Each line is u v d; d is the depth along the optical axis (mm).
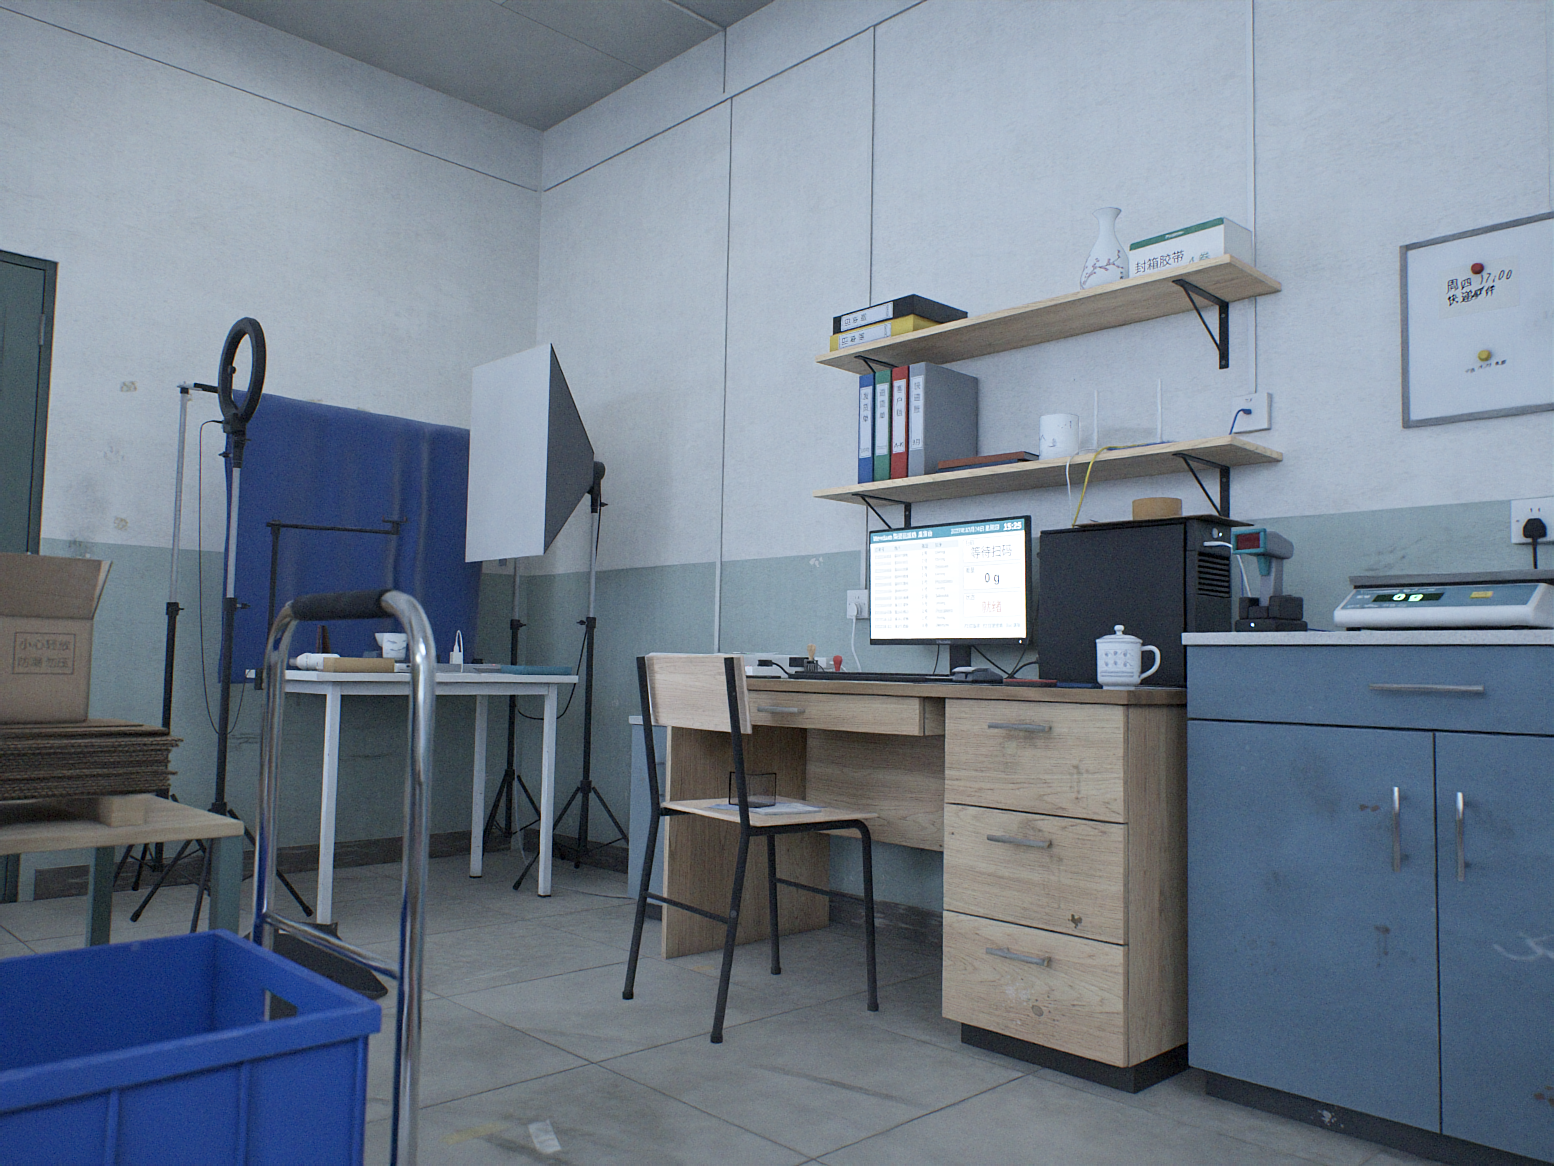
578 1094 2130
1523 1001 1793
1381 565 2549
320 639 3866
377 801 4508
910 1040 2481
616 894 3999
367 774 4484
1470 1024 1842
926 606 3129
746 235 4126
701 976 2960
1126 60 3079
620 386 4612
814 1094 2154
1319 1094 1997
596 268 4782
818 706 2753
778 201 4017
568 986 2844
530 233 5076
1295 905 2045
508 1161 1837
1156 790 2262
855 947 3303
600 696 4580
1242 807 2123
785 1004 2729
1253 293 2762
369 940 3272
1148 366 2978
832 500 3746
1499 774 1835
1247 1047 2090
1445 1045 1865
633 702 4426
